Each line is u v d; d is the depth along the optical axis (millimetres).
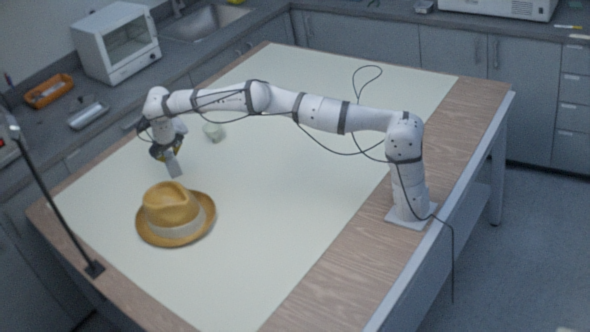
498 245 2150
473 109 1825
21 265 1441
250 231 1352
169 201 1343
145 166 1659
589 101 2191
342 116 1250
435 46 2494
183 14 2839
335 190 1495
